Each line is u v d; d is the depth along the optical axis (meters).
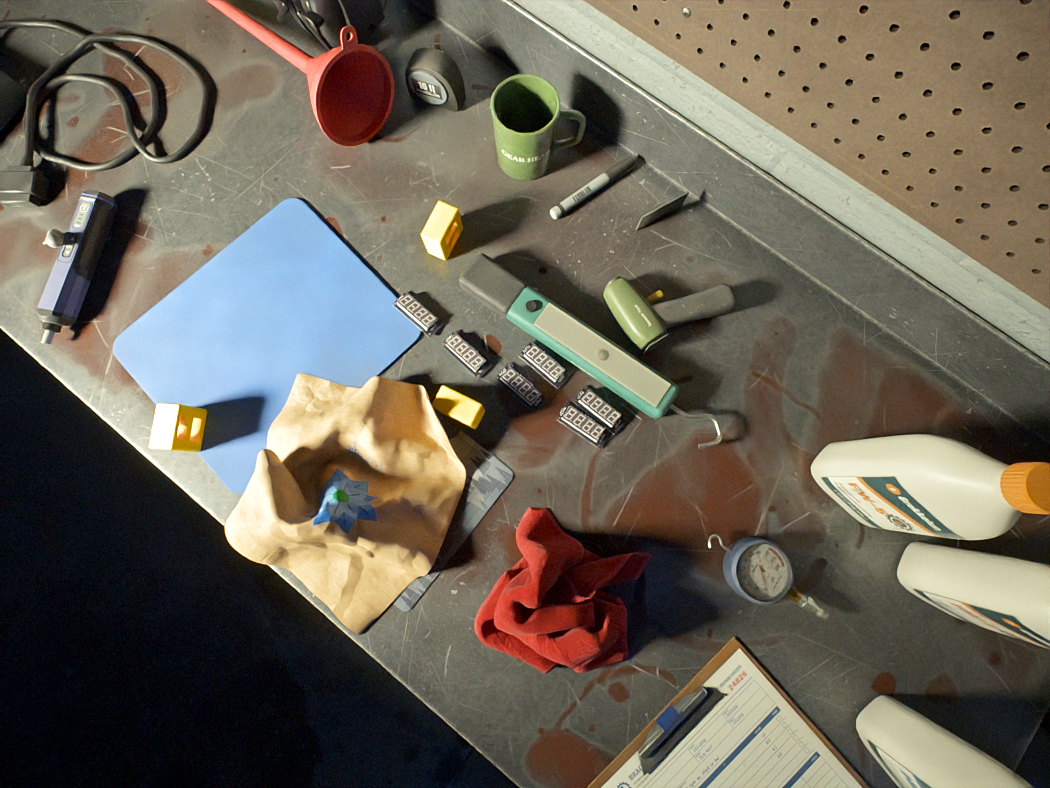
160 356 0.626
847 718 0.561
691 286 0.650
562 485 0.604
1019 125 0.360
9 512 1.447
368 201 0.669
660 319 0.607
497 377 0.628
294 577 0.584
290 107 0.694
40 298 0.643
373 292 0.642
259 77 0.702
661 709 0.561
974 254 0.462
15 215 0.663
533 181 0.675
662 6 0.464
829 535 0.596
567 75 0.643
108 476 1.466
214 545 1.434
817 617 0.579
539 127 0.671
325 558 0.579
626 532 0.595
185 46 0.710
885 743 0.511
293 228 0.657
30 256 0.653
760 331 0.640
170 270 0.650
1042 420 0.594
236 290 0.642
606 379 0.598
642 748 0.547
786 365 0.632
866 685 0.567
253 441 0.608
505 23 0.640
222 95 0.696
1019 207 0.404
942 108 0.383
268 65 0.705
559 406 0.621
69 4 0.721
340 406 0.595
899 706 0.534
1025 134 0.362
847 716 0.561
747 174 0.583
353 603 0.573
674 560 0.590
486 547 0.591
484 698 0.562
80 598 1.407
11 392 1.509
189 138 0.675
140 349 0.628
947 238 0.467
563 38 0.599
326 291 0.642
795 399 0.624
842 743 0.556
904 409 0.622
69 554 1.427
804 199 0.564
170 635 1.391
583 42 0.592
